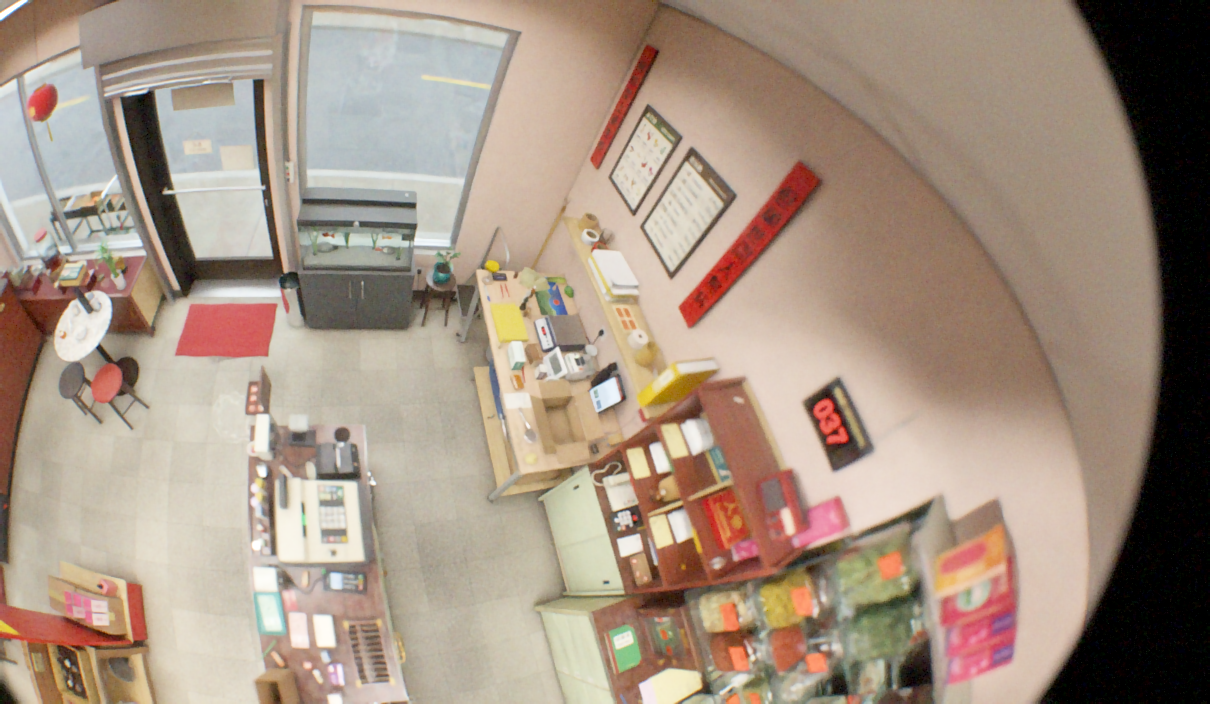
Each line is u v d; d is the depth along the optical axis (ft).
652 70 6.249
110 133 4.028
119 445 5.558
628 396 7.345
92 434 5.234
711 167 5.220
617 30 6.131
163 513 5.352
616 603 5.180
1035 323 1.113
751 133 4.470
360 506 4.597
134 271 6.527
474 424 9.597
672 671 4.491
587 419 6.836
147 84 3.845
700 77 5.182
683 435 5.230
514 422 6.915
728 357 5.121
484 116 7.506
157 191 6.191
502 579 7.427
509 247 10.667
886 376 2.917
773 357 4.396
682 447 5.091
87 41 2.154
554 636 6.198
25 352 4.260
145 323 7.032
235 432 7.239
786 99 3.820
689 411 5.218
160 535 5.030
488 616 6.804
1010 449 1.398
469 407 9.841
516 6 5.455
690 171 5.660
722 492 4.627
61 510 3.662
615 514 6.132
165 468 5.942
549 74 6.772
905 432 2.627
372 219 7.472
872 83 1.235
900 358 2.767
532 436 6.772
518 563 7.762
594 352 8.241
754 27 2.351
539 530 8.402
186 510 5.684
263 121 5.841
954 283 2.155
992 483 1.516
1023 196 0.452
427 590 6.795
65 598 1.908
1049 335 0.822
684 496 4.610
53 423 4.581
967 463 1.858
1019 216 0.578
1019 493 1.164
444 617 6.526
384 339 10.204
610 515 6.113
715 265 5.243
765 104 4.152
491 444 8.838
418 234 10.462
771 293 4.428
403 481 8.131
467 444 9.208
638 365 6.144
